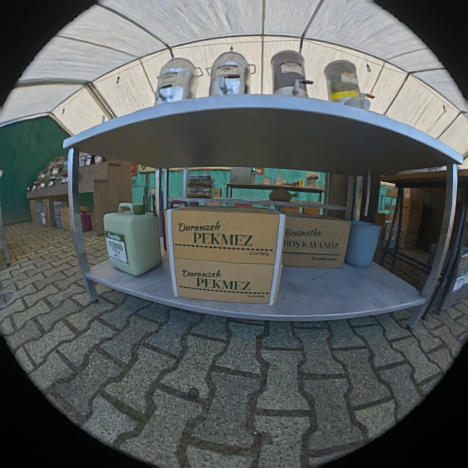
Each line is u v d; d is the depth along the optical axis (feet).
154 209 12.104
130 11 1.758
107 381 0.771
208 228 1.393
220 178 13.266
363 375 0.878
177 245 1.443
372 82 4.870
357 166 2.193
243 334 1.677
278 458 0.320
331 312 1.296
